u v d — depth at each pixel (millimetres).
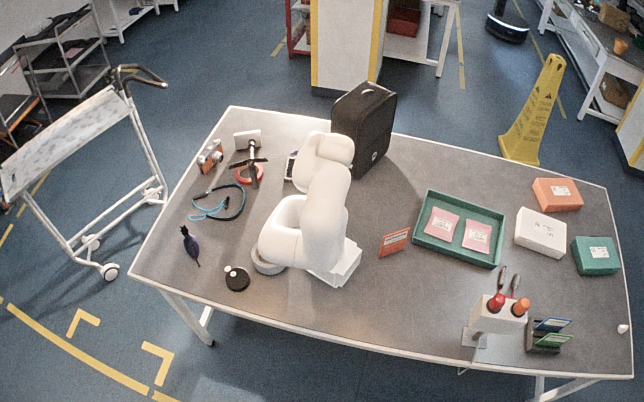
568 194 1306
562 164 2700
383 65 3432
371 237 1234
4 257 2028
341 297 1103
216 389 1671
